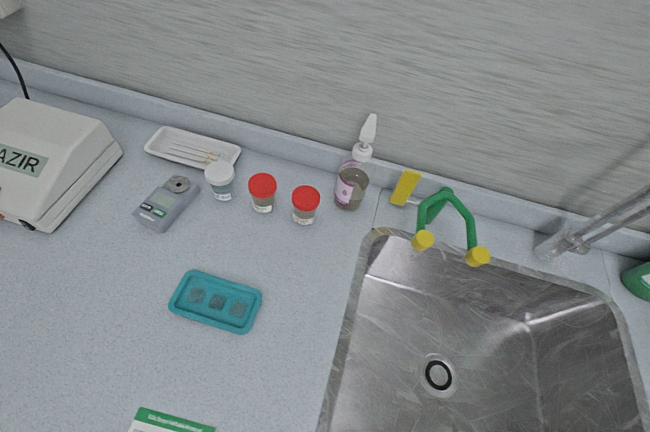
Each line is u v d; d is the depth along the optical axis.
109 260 0.483
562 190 0.530
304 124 0.572
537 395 0.620
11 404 0.376
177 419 0.383
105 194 0.546
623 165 0.461
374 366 0.621
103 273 0.472
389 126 0.522
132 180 0.567
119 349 0.419
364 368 0.617
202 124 0.611
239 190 0.578
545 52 0.371
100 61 0.586
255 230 0.536
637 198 0.409
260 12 0.427
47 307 0.438
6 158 0.474
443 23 0.376
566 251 0.526
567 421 0.544
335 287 0.495
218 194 0.538
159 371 0.410
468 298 0.678
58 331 0.423
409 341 0.653
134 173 0.576
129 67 0.578
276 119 0.581
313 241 0.536
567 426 0.541
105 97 0.627
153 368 0.411
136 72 0.583
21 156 0.475
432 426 0.575
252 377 0.416
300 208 0.497
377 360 0.627
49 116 0.511
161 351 0.422
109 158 0.559
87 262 0.478
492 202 0.563
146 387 0.399
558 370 0.594
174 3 0.451
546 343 0.643
